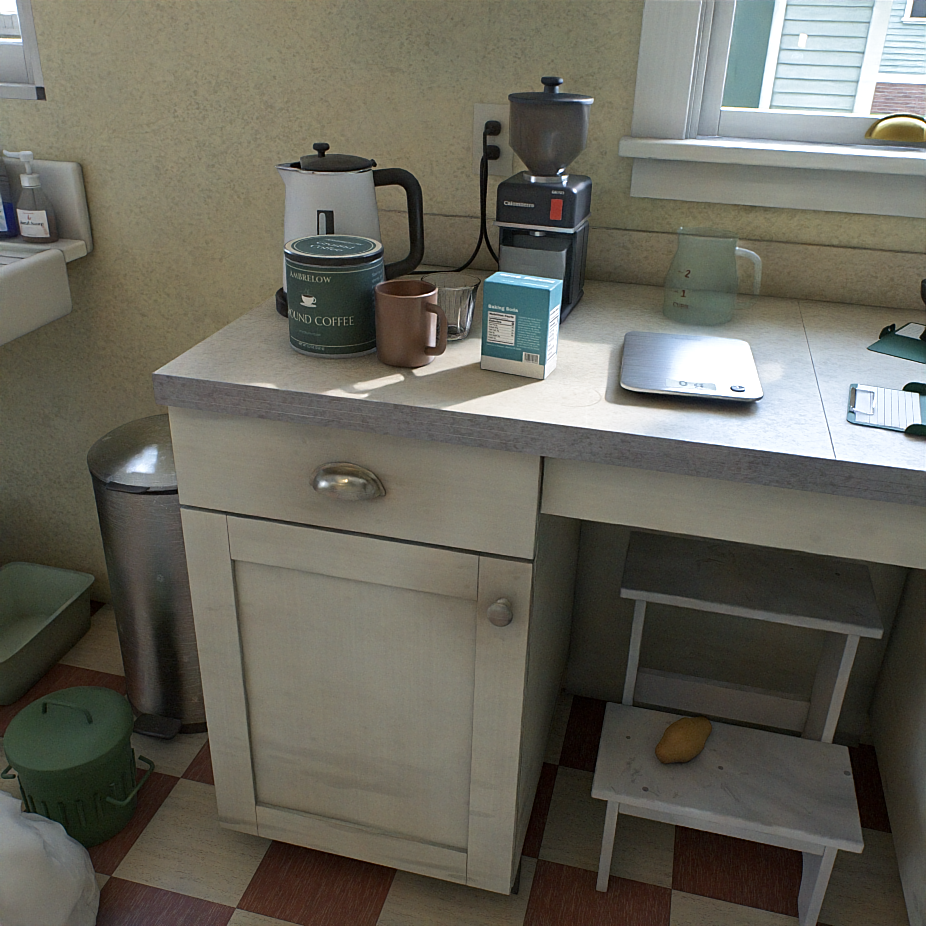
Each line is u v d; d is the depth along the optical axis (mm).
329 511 1222
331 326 1215
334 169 1291
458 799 1399
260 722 1434
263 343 1282
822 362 1272
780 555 1599
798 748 1535
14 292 1646
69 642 2092
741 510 1092
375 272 1218
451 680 1303
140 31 1645
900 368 1259
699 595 1484
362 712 1372
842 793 1449
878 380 1216
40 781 1537
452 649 1279
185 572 1712
